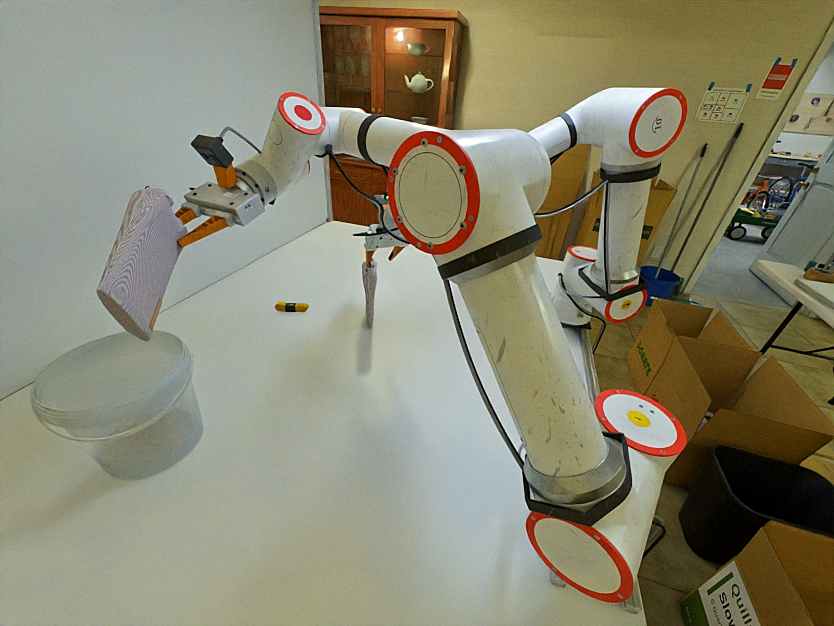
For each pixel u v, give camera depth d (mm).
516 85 2845
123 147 832
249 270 1279
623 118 657
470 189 303
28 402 716
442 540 552
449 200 322
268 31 1172
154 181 918
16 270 697
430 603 483
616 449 395
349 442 692
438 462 669
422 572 513
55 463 612
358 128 593
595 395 832
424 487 624
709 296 3225
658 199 2504
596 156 2920
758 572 897
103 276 379
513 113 2949
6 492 565
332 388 812
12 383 729
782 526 906
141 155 874
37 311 743
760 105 2466
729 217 2835
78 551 504
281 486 607
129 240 412
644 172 702
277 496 592
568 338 1057
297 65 1341
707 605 1049
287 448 670
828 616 992
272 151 605
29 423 675
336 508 582
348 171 3161
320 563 513
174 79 911
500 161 327
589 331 2572
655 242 3107
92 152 775
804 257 3145
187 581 484
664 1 2358
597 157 2922
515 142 362
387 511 584
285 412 743
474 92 2960
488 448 704
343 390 809
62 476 594
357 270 1345
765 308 3105
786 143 7088
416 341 988
